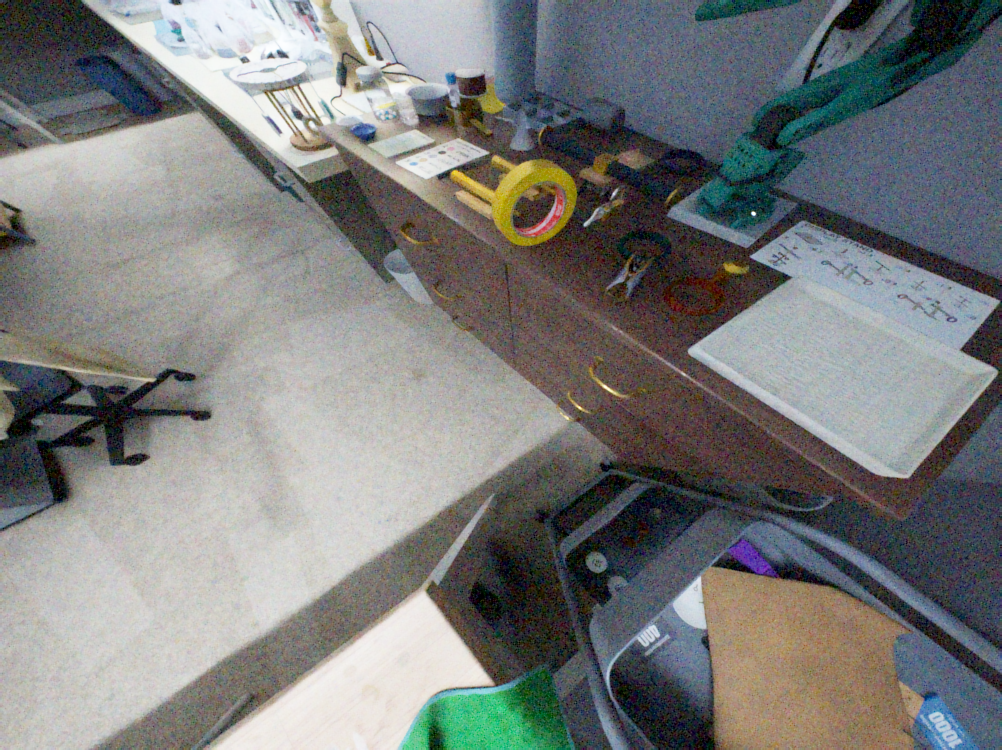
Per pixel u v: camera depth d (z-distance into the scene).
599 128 0.496
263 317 1.311
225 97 0.747
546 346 0.575
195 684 0.769
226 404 1.124
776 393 0.285
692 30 0.384
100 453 1.042
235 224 1.598
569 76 0.534
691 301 0.342
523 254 0.379
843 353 0.305
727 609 0.319
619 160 0.457
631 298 0.345
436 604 0.263
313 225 1.590
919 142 0.327
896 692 0.289
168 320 1.306
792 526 0.305
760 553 0.362
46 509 0.961
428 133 0.516
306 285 1.395
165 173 1.819
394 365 1.196
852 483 0.251
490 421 1.087
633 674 0.313
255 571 0.881
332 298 1.358
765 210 0.364
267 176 1.618
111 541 0.918
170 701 0.755
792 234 0.392
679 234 0.394
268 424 1.087
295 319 1.304
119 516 0.950
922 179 0.345
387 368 1.190
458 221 0.409
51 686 0.769
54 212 1.654
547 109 0.541
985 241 0.347
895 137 0.336
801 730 0.271
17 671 0.783
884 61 0.243
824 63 0.329
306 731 0.226
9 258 1.489
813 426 0.261
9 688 0.768
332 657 0.249
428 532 0.924
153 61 1.179
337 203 0.962
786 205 0.394
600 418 0.702
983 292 0.345
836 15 0.302
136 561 0.894
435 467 1.014
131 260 1.478
